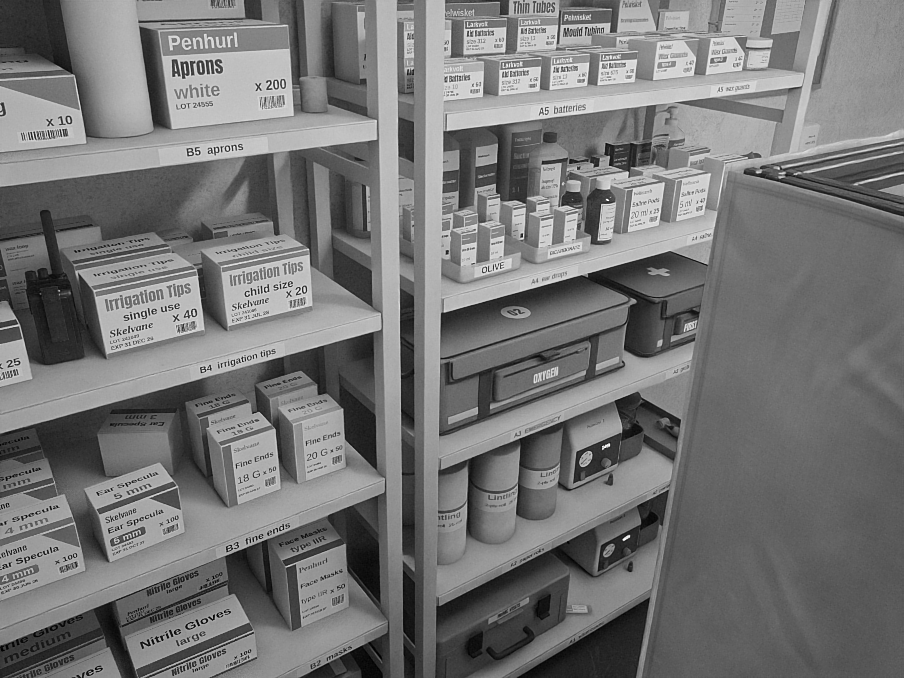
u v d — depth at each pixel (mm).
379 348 1363
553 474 1879
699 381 640
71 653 1458
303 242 1737
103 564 1254
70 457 1515
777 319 567
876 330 503
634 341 1935
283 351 1234
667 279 1968
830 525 568
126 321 1153
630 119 2189
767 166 583
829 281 526
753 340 589
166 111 1089
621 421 2239
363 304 1354
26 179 937
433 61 1200
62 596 1190
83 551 1280
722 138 2456
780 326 566
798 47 1762
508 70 1392
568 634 2091
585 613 2159
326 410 1438
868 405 521
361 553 2205
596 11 1764
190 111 1099
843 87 2741
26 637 1478
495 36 1469
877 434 523
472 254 1466
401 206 1693
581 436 1977
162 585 1522
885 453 524
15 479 1294
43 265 1306
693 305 1932
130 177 1474
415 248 1348
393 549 1554
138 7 1155
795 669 631
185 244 1438
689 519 689
